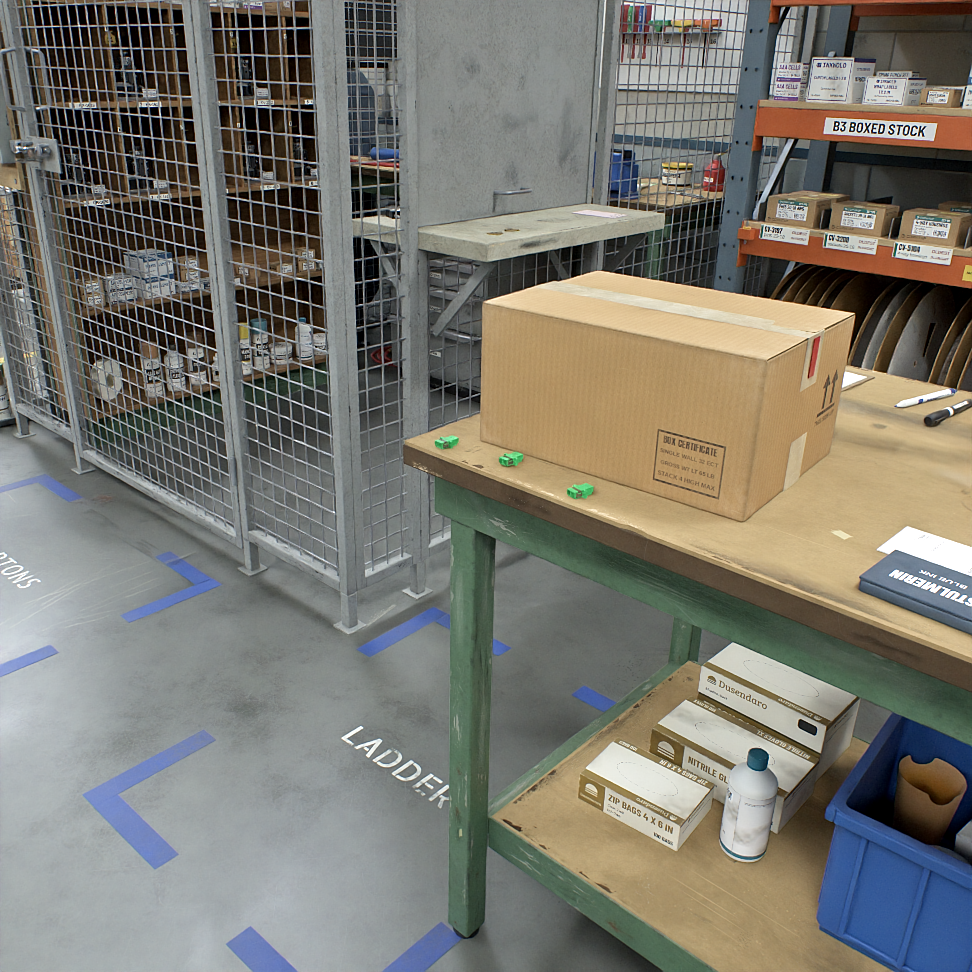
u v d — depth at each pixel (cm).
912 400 135.3
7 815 175.2
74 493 304.3
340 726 200.7
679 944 124.4
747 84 272.4
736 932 126.2
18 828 172.4
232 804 179.0
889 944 119.4
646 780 145.6
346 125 189.1
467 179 223.9
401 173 206.0
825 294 289.6
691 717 156.8
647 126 369.5
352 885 162.0
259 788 183.1
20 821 173.9
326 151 187.7
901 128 248.1
